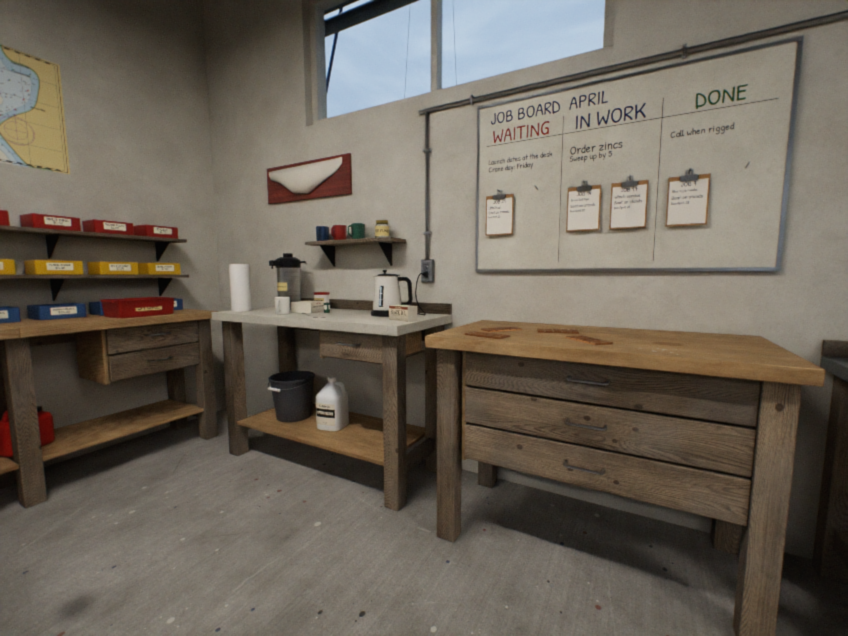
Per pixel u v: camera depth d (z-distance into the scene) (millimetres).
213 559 1519
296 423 2325
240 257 2967
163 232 2564
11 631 1213
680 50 1540
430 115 2104
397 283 2070
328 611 1284
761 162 1460
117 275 2342
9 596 1346
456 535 1633
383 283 2037
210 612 1281
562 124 1777
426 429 2176
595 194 1722
